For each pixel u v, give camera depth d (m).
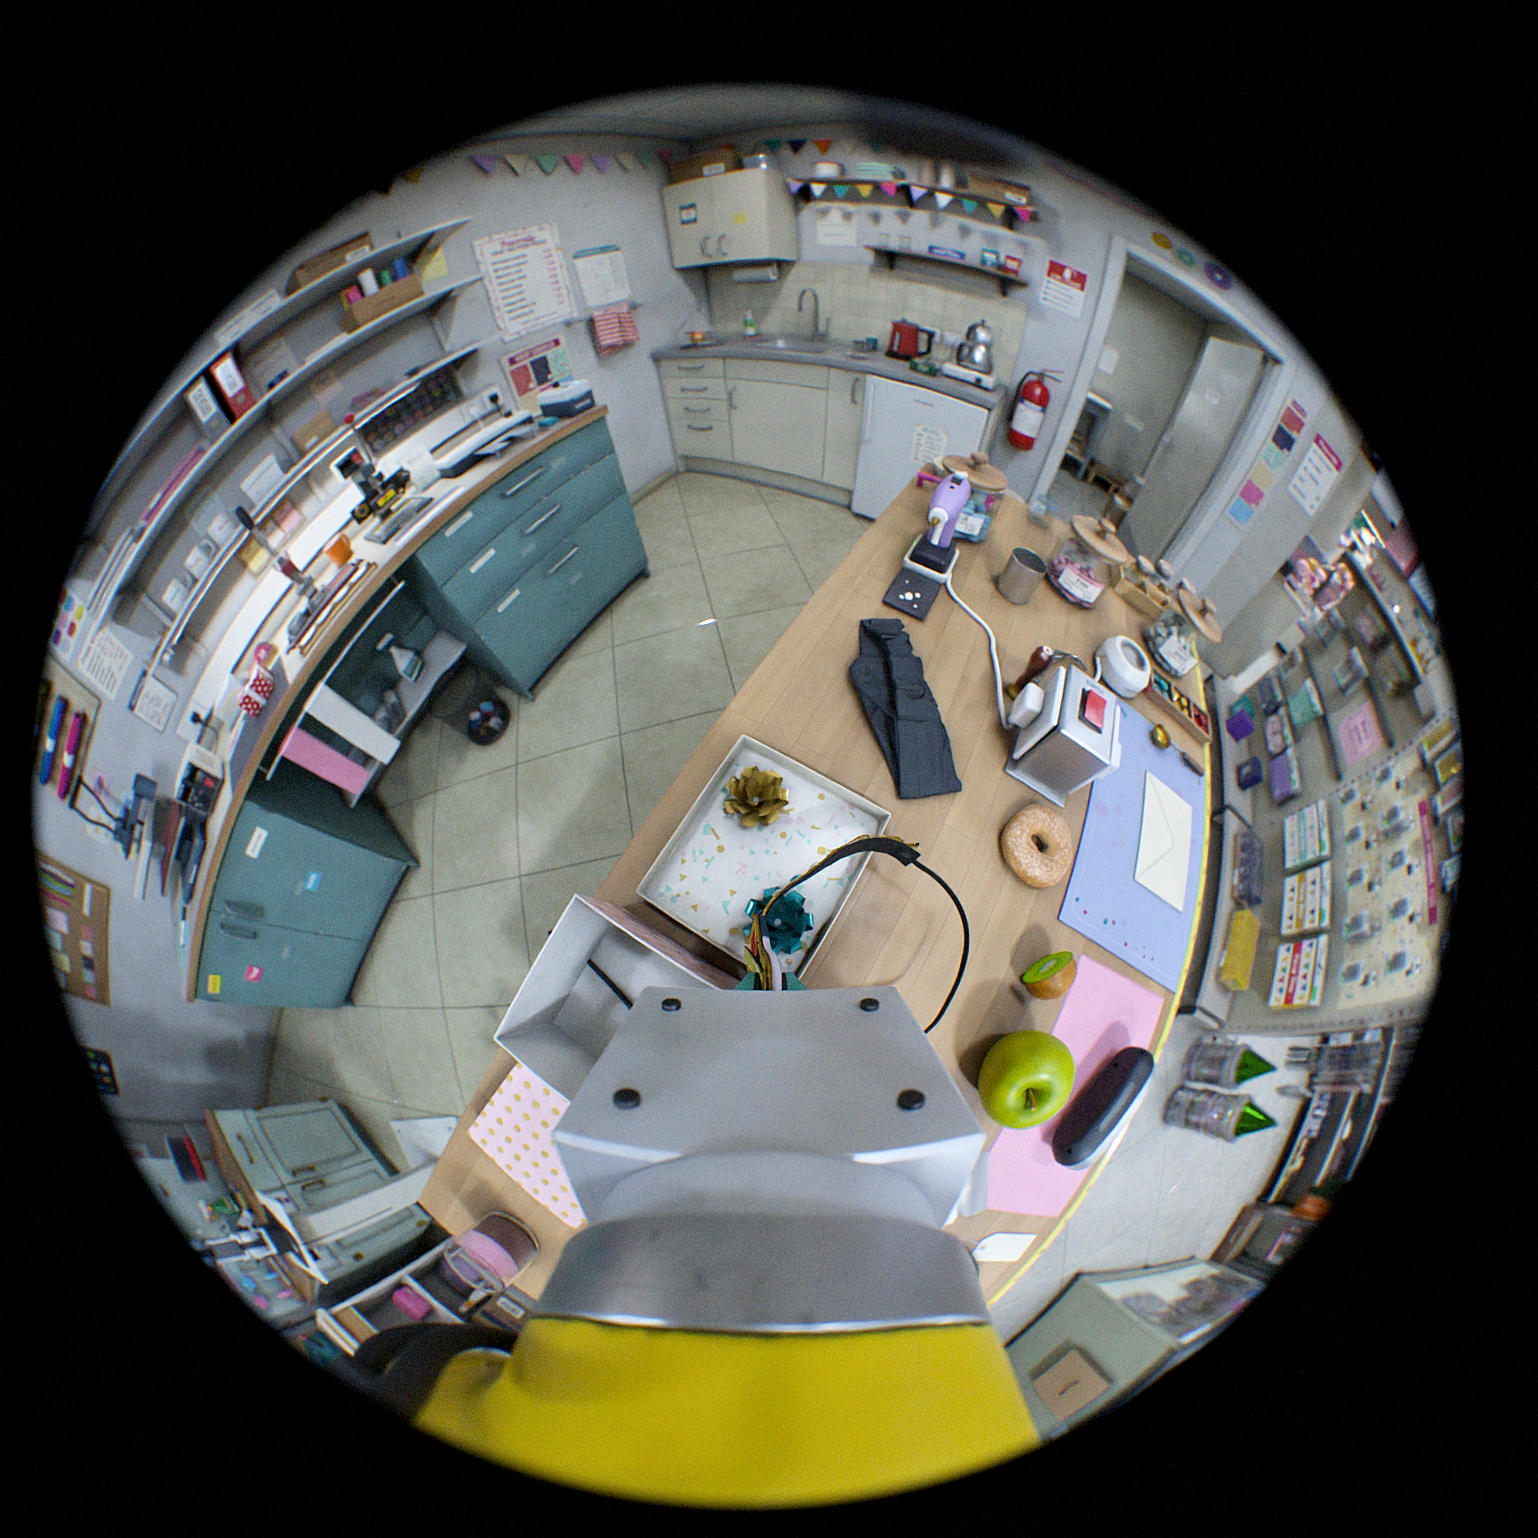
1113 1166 0.730
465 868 1.339
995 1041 0.311
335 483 0.655
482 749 1.515
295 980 0.803
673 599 1.719
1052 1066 0.221
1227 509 0.697
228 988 0.491
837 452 1.600
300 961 0.826
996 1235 0.216
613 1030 0.338
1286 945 0.530
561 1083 0.248
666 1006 0.111
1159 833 0.356
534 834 1.370
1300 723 0.655
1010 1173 0.251
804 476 1.834
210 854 0.446
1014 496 1.433
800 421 1.519
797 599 1.675
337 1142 0.691
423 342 0.511
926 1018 0.328
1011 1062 0.244
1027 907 0.354
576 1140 0.056
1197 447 0.701
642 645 1.632
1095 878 0.352
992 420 1.034
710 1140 0.060
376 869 1.117
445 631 1.421
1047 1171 0.242
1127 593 0.496
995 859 0.375
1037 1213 0.219
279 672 0.627
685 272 0.969
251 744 0.545
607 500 1.273
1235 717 1.097
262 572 0.576
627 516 1.411
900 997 0.114
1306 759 0.662
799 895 0.359
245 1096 0.664
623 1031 0.098
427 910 1.285
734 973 0.356
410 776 1.503
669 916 0.377
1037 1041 0.248
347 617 0.676
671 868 0.391
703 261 0.843
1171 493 1.080
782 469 1.855
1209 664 1.491
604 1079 0.076
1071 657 0.454
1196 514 0.912
